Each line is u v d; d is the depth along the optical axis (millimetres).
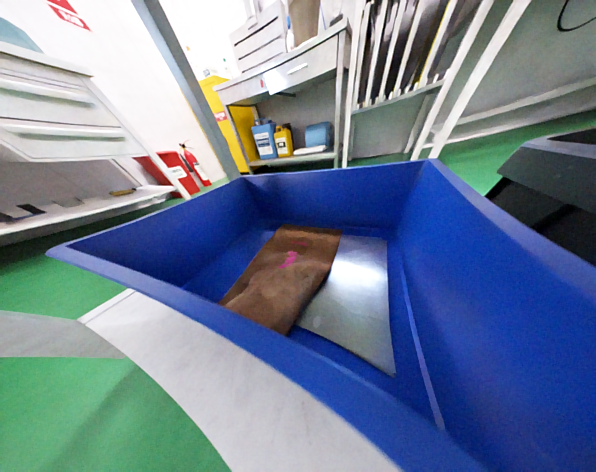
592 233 153
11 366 477
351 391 57
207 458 273
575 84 1135
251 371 197
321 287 251
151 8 353
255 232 451
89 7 1339
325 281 259
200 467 270
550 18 1100
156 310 302
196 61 1522
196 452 280
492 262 107
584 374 74
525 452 92
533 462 90
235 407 178
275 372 192
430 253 179
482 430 110
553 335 81
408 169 259
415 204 254
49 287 717
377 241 320
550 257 88
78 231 1203
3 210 1123
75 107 886
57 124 853
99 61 1347
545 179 178
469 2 1072
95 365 424
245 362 206
